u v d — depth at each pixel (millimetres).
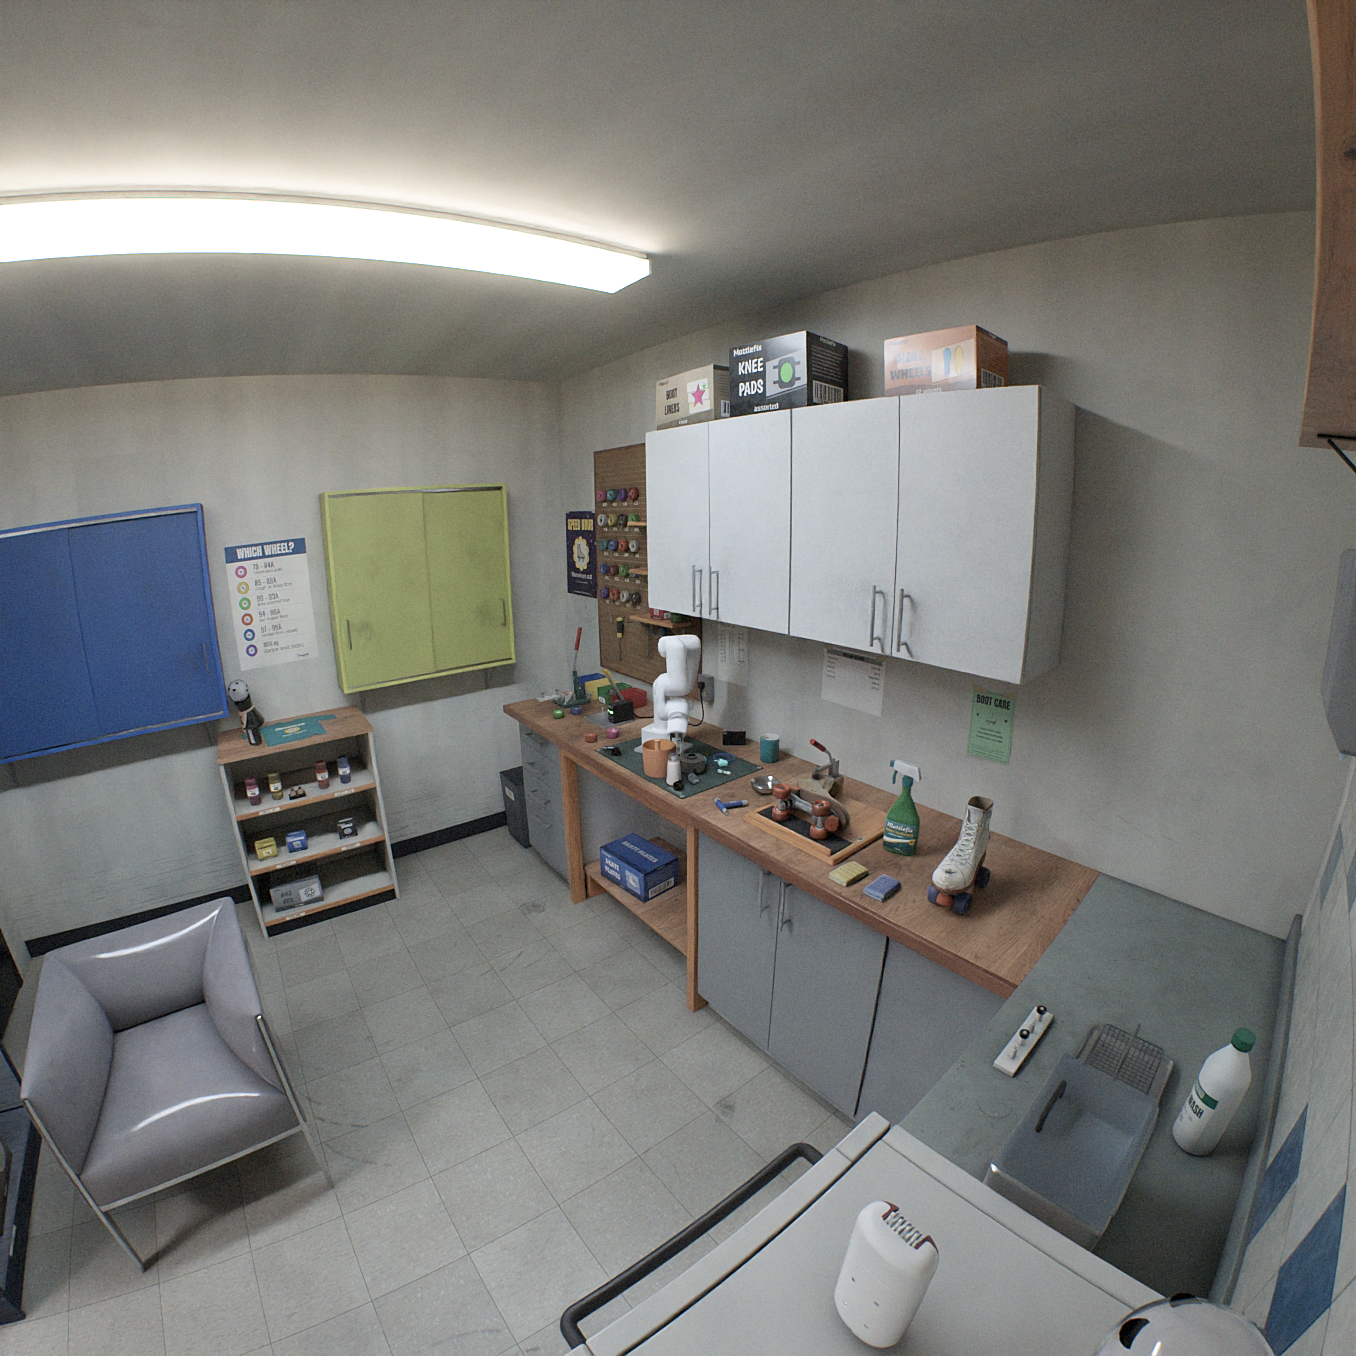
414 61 760
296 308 1824
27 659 2011
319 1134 1718
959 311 1653
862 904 1555
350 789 2862
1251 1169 632
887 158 1108
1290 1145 538
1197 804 1344
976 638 1523
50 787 2262
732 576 2227
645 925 2968
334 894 2956
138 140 747
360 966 2587
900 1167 523
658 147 1114
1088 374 1399
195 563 2454
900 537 1656
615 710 2923
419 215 1297
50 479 2062
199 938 1684
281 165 979
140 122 702
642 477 3036
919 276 1726
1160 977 1143
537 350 2805
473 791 3780
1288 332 972
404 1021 2287
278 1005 2283
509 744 3880
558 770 3035
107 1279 1044
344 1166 1618
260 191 1055
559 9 686
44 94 535
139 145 761
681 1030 2301
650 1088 2026
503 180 1213
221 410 2508
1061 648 1615
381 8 623
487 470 3450
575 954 2754
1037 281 1441
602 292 2048
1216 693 1278
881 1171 522
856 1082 1728
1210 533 1233
